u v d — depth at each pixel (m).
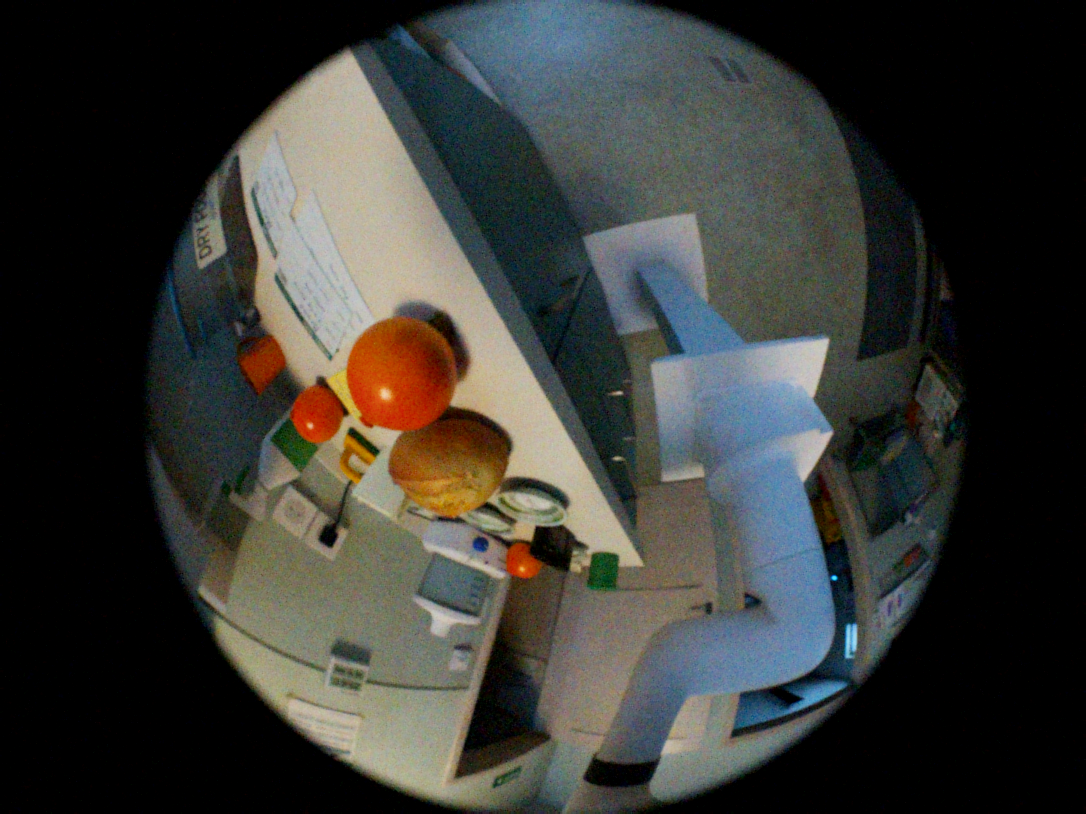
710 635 0.106
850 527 0.734
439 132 0.125
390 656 0.313
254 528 0.182
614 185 0.641
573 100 0.411
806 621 0.059
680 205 0.632
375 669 0.255
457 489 0.183
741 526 0.161
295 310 0.164
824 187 0.288
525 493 0.255
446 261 0.126
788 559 0.102
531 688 0.962
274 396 0.280
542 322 0.263
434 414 0.143
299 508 0.290
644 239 0.750
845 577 1.245
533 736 0.532
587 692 0.787
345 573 0.336
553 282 0.330
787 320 0.771
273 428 0.223
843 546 1.216
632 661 0.881
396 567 0.461
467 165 0.167
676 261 0.774
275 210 0.079
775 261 0.634
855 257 0.397
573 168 0.621
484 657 0.549
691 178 0.546
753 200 0.511
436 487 0.177
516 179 0.287
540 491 0.268
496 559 0.442
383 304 0.153
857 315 0.558
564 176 0.648
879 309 0.443
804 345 0.161
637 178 0.603
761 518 0.142
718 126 0.348
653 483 1.778
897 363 0.504
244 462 0.200
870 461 0.796
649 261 0.802
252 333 0.219
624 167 0.584
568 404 0.226
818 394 0.933
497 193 0.219
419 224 0.110
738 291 0.780
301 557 0.258
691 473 0.323
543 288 0.288
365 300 0.152
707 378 0.219
